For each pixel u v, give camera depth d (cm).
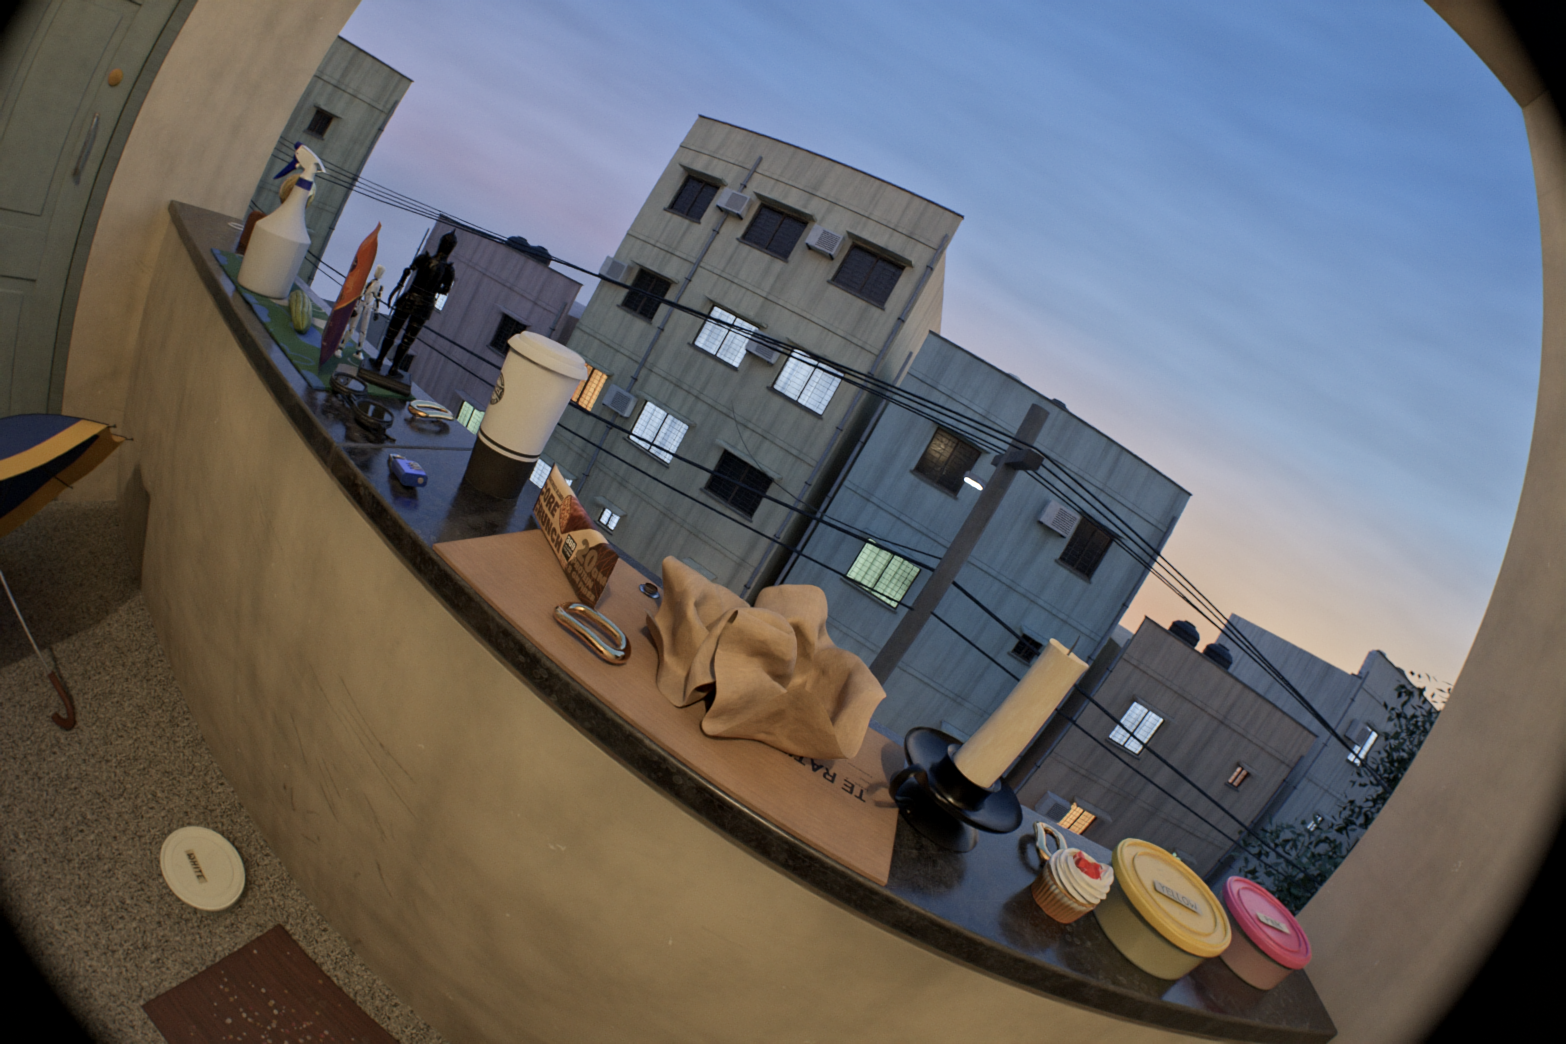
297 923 53.8
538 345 53.9
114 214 63.7
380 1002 50.8
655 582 60.7
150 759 55.4
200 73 65.5
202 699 68.3
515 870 42.6
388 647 46.4
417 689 45.3
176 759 60.8
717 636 43.2
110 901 26.4
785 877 35.0
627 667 42.2
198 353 64.7
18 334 48.2
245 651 58.5
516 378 54.2
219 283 59.2
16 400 52.5
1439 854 18.6
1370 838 31.8
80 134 43.7
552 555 52.4
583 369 57.9
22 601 46.0
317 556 50.2
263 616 55.5
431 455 57.2
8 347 45.8
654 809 38.0
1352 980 18.6
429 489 50.3
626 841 38.8
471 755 43.4
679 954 37.7
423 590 44.5
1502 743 16.9
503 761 42.2
